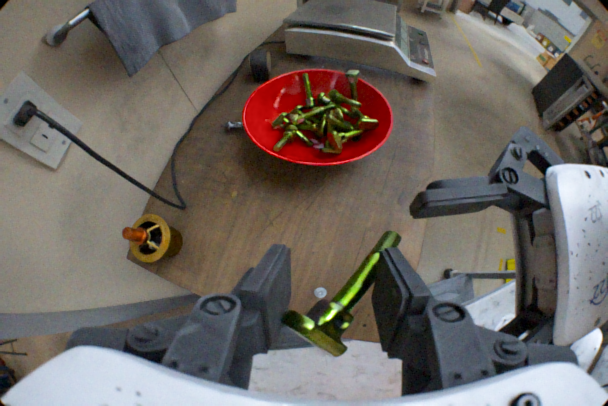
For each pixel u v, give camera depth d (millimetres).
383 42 337
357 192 330
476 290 930
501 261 967
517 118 1317
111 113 206
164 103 296
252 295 56
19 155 94
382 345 62
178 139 371
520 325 65
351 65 426
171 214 326
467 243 1016
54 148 137
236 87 409
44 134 116
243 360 51
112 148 232
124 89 207
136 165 291
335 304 79
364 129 302
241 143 362
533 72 1698
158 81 258
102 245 252
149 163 319
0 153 68
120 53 134
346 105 345
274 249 85
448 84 1404
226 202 330
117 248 287
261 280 61
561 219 52
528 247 82
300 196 330
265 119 327
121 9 93
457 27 1930
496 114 1315
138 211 324
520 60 1781
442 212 90
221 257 304
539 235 72
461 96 1361
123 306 299
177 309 948
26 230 118
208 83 379
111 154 234
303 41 380
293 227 316
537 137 73
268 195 331
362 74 415
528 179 66
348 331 268
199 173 347
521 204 80
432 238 1034
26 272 113
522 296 81
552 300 53
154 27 149
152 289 399
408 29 436
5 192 84
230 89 408
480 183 79
